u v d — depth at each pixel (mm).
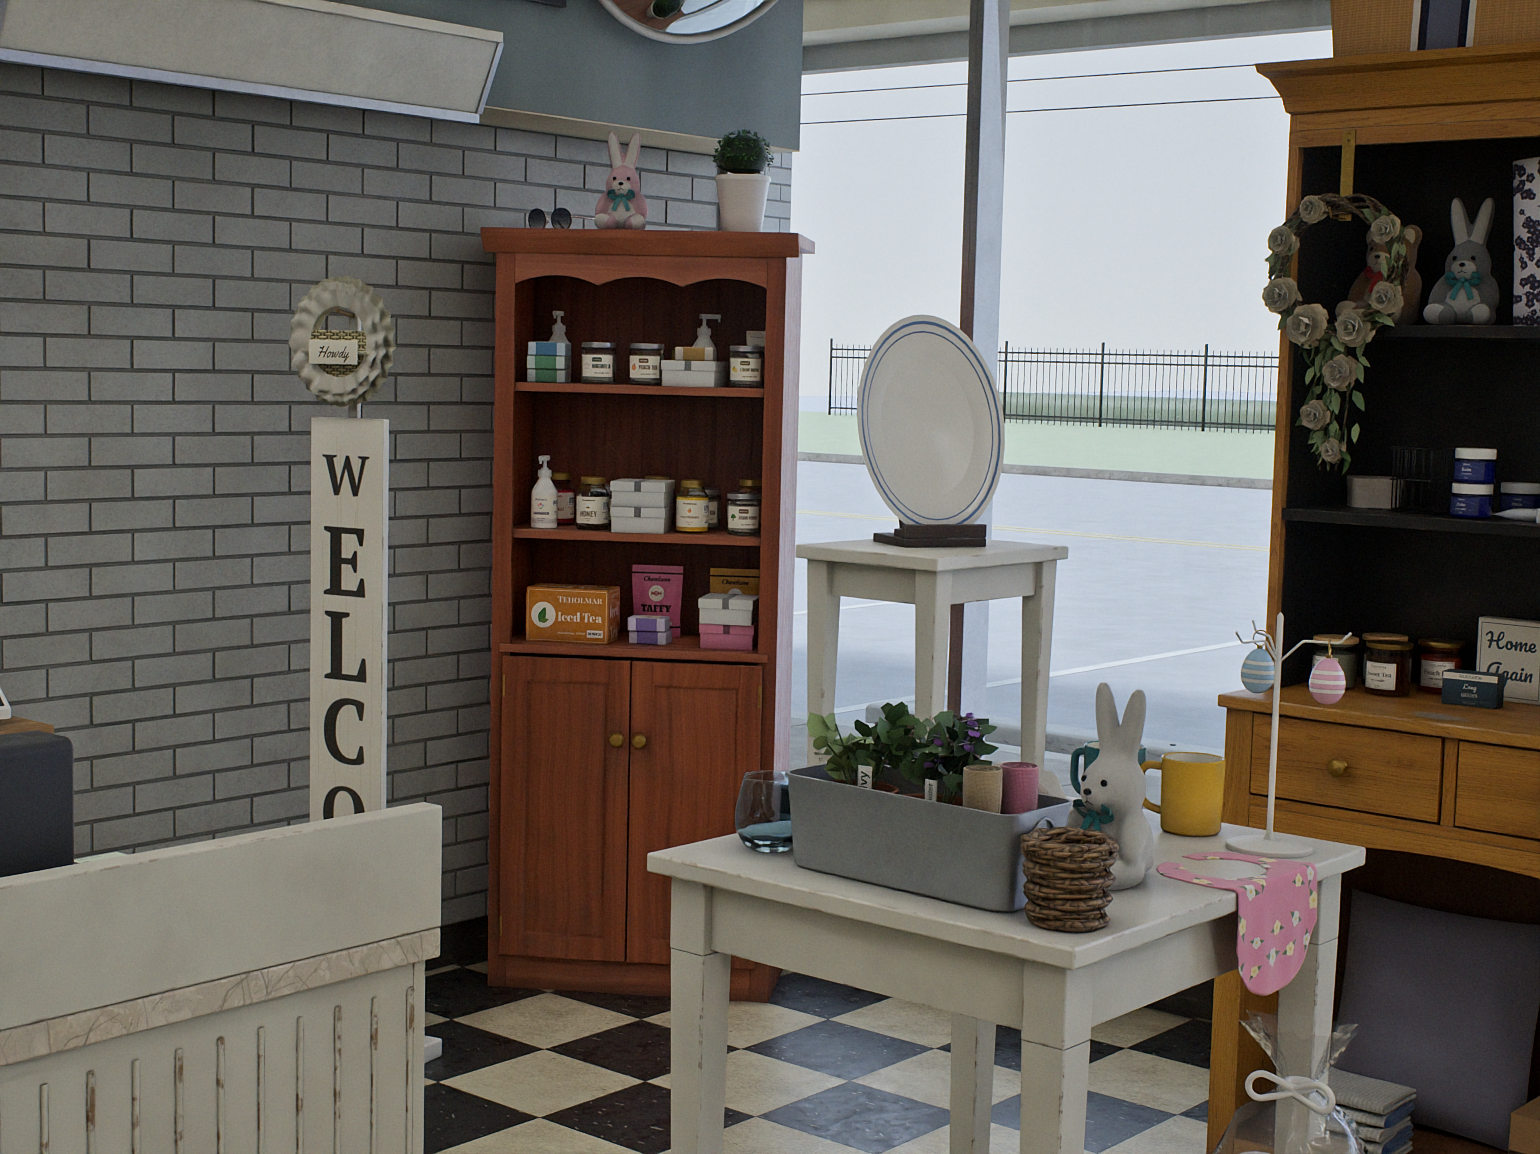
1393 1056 4091
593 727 5106
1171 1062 4764
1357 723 3815
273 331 4821
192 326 4658
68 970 2030
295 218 4842
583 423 5370
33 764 2135
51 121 4367
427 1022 4917
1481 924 4086
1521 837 3662
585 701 5100
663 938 5137
